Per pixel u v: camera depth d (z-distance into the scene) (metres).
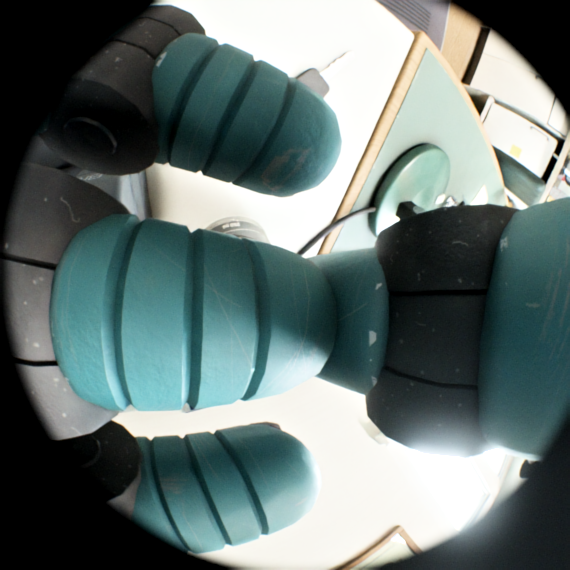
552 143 0.424
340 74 0.106
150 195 0.113
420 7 0.230
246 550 0.141
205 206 0.142
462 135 0.205
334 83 0.111
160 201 0.120
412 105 0.146
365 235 0.275
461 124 0.187
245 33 0.064
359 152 0.168
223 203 0.148
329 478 0.338
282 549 0.162
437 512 0.275
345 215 0.228
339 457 0.386
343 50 0.091
